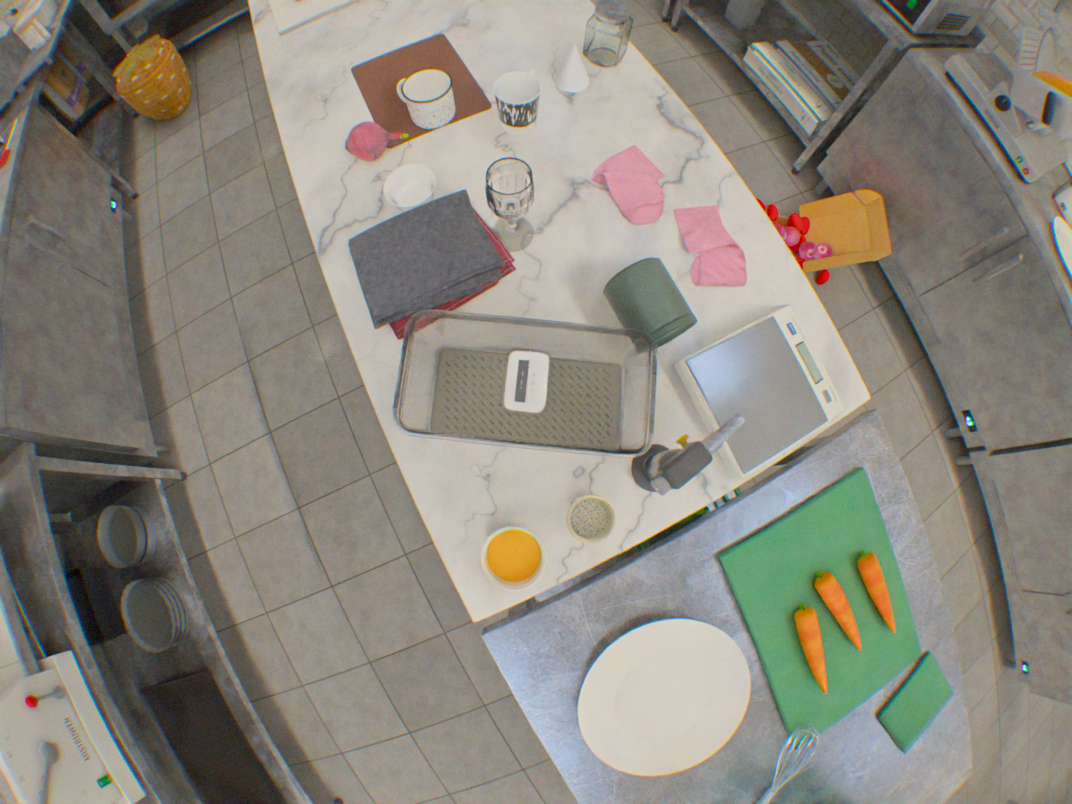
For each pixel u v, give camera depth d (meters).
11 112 0.924
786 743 0.589
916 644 0.603
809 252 1.559
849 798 0.554
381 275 0.702
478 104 0.806
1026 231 0.874
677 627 0.617
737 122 1.870
